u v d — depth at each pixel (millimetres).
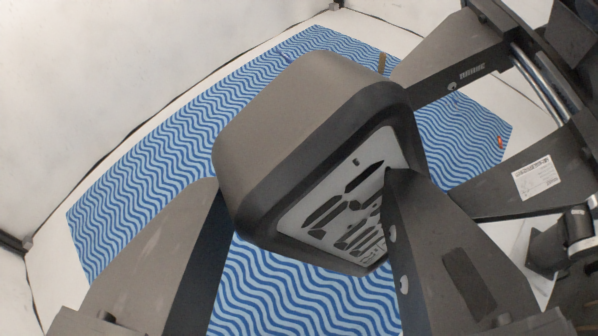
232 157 92
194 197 100
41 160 453
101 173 585
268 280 428
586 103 73
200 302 78
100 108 536
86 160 578
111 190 552
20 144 386
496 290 54
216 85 706
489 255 64
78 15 364
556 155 80
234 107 649
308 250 108
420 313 59
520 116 574
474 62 117
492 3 104
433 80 126
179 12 547
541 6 402
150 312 59
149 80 602
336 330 376
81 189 565
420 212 82
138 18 479
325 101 79
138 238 83
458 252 66
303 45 775
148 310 59
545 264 338
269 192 79
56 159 492
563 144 79
